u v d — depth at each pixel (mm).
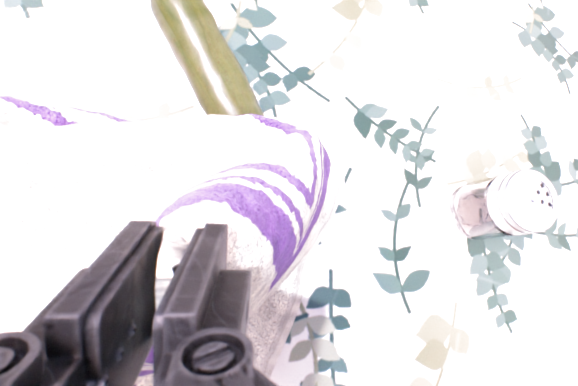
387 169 315
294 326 267
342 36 329
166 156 232
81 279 73
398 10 354
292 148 210
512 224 262
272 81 301
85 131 215
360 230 297
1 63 247
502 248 332
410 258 304
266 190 157
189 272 79
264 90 297
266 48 305
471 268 319
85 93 258
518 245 338
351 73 324
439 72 353
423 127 334
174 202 132
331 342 272
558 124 384
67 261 218
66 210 214
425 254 309
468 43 371
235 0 306
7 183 200
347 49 328
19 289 208
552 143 376
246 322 95
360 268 290
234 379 59
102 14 272
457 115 348
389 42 343
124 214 229
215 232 97
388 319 288
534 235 346
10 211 202
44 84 252
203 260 84
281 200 165
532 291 332
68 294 69
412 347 289
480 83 365
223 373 59
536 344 322
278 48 309
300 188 190
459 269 315
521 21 400
